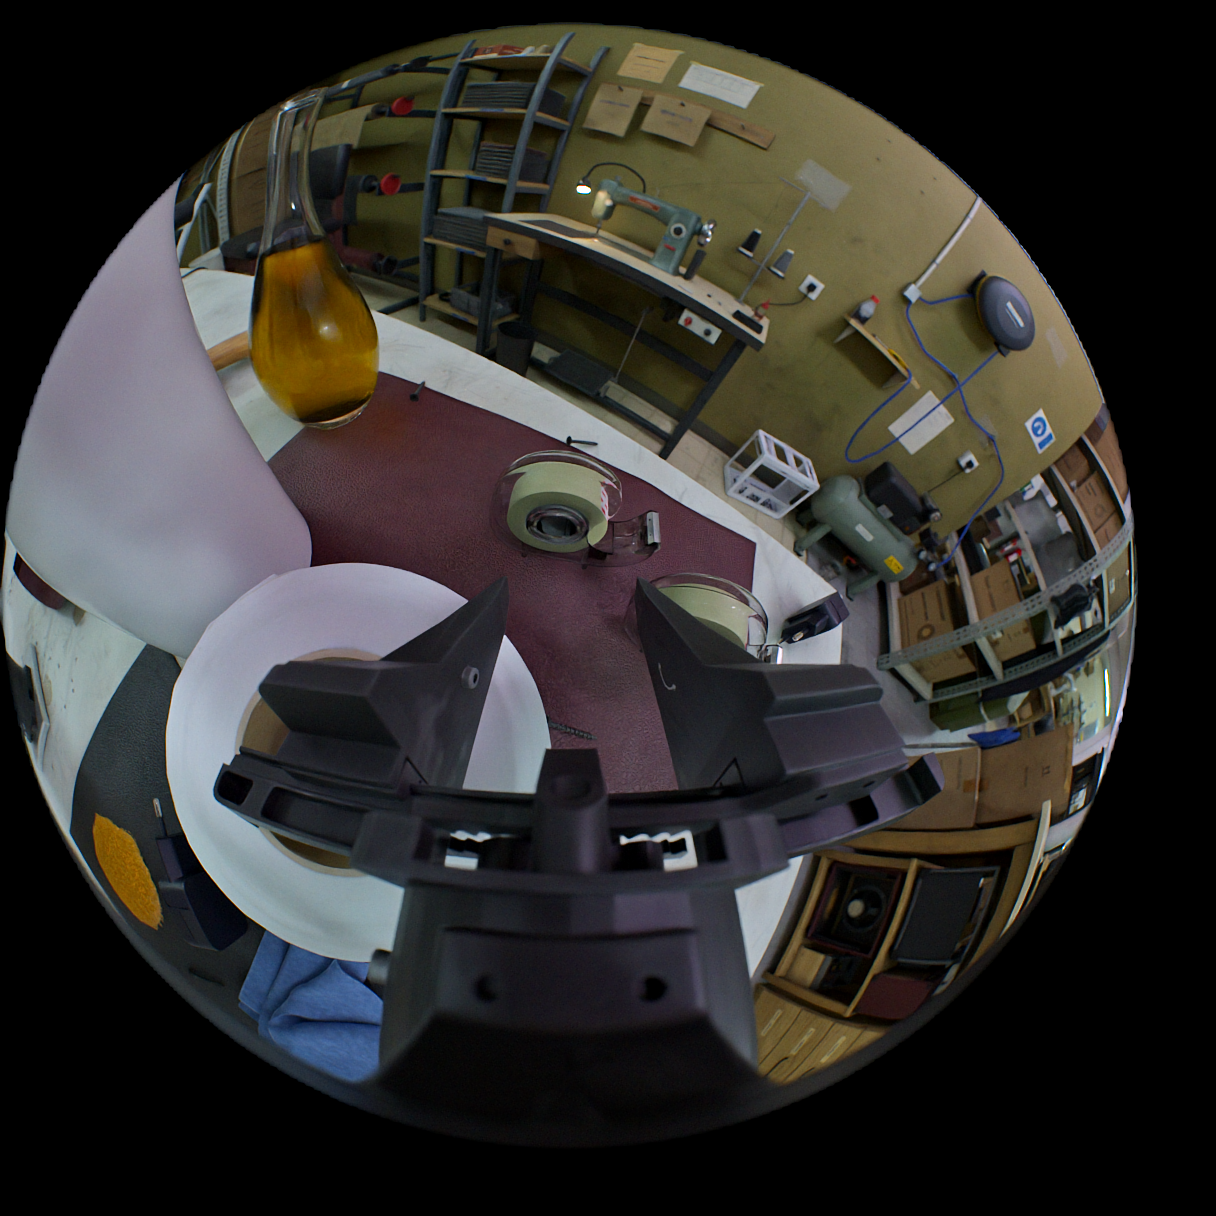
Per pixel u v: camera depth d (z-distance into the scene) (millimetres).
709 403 1643
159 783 89
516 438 249
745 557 266
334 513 182
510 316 1625
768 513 1687
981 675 1256
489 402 260
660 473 281
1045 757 376
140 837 66
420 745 66
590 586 212
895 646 1464
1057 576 628
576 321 1602
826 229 716
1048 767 339
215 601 99
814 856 972
